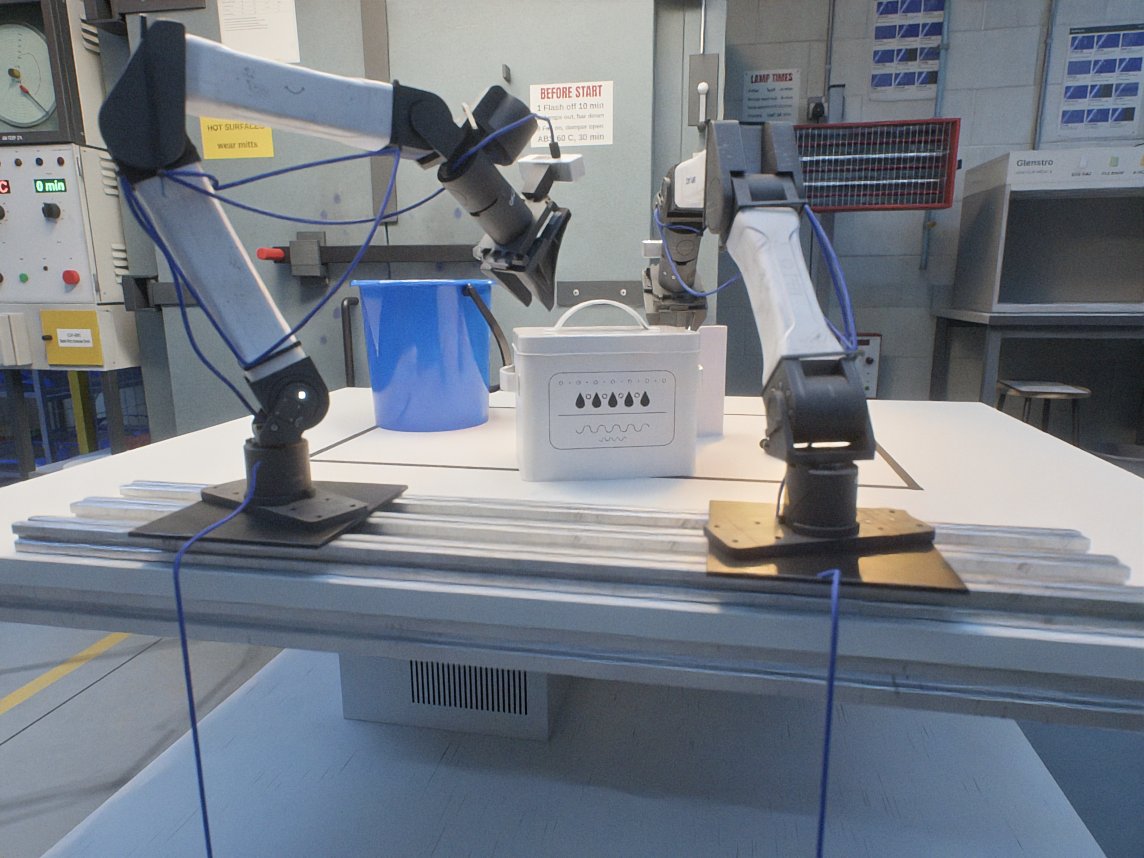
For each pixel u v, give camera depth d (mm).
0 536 784
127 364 2185
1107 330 2538
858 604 586
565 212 857
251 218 1947
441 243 1870
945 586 555
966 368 3279
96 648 2099
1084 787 1507
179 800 1144
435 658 668
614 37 1700
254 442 729
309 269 1898
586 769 1208
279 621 705
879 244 3240
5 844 1374
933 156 2455
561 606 622
